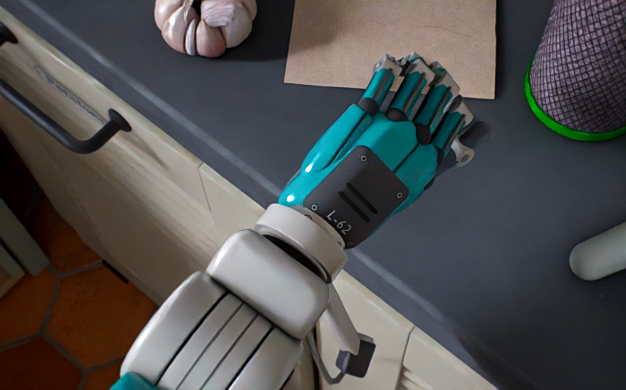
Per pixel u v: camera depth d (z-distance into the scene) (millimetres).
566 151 503
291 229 391
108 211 996
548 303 465
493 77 522
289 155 504
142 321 1359
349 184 398
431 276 472
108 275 1391
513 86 522
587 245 459
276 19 545
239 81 526
